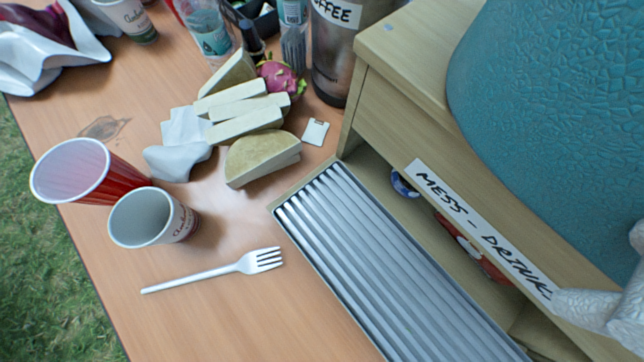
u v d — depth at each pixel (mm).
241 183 338
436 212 347
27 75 389
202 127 405
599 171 84
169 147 365
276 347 298
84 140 285
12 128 1200
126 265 326
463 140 154
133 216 291
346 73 354
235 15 472
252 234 349
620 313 67
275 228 354
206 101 364
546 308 203
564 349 238
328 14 281
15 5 382
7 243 995
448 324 301
